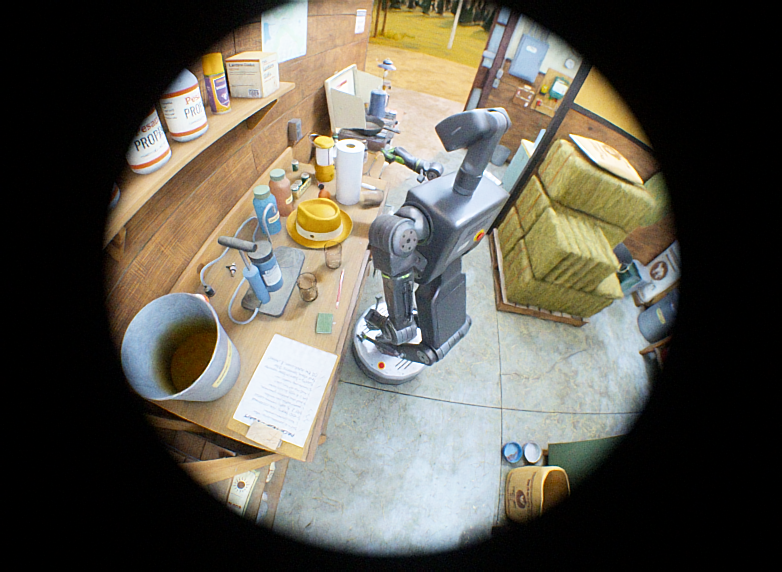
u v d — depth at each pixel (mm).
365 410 1429
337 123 1496
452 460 1321
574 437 1464
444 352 983
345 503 1103
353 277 940
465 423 1465
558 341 1942
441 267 697
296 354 733
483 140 508
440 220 565
